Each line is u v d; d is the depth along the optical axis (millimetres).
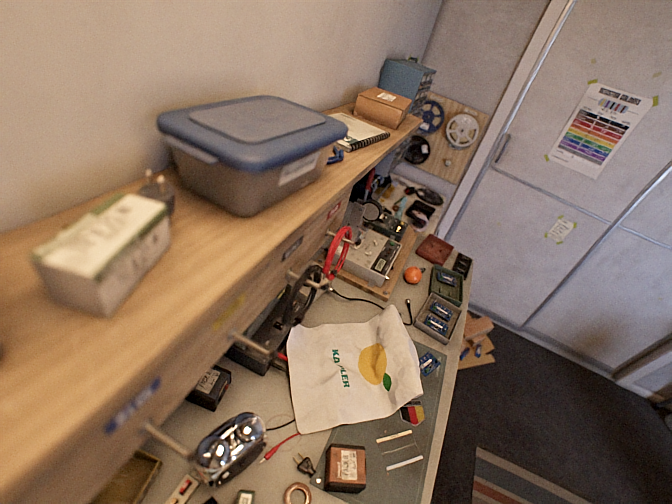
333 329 809
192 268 311
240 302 362
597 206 1664
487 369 1967
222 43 421
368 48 906
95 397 199
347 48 783
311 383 681
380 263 979
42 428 179
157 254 300
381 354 749
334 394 664
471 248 2132
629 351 2044
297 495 518
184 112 372
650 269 1736
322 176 533
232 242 355
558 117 1536
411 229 1271
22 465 165
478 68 1559
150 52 333
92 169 335
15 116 253
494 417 1705
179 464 508
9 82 242
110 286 236
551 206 1775
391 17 952
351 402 668
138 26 308
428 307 973
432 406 716
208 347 335
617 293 1886
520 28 1396
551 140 1604
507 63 1492
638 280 1794
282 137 377
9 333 215
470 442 1559
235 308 357
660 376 1982
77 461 208
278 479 531
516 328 2290
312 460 570
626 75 1342
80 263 217
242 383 654
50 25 249
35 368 202
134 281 270
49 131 280
